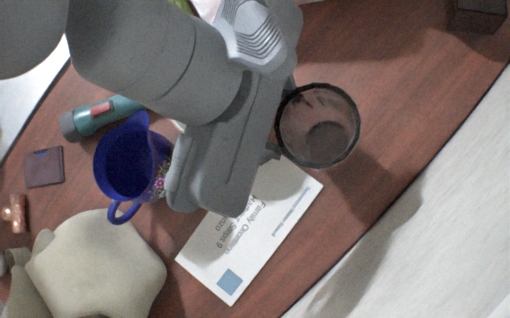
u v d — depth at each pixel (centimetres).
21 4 14.8
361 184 56.4
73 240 54.1
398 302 19.4
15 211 66.3
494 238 14.7
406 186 55.1
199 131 33.0
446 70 54.6
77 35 22.9
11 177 70.3
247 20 27.9
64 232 54.7
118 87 24.3
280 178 58.6
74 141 63.8
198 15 63.5
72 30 23.2
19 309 53.6
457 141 46.4
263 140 37.5
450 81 54.4
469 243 17.0
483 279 12.7
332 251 56.6
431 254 21.2
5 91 74.0
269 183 58.9
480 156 28.6
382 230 45.4
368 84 57.1
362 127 56.9
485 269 13.2
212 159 32.5
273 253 58.4
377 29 57.2
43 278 52.1
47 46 17.3
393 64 56.4
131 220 63.7
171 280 61.5
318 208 57.5
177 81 26.1
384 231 43.5
